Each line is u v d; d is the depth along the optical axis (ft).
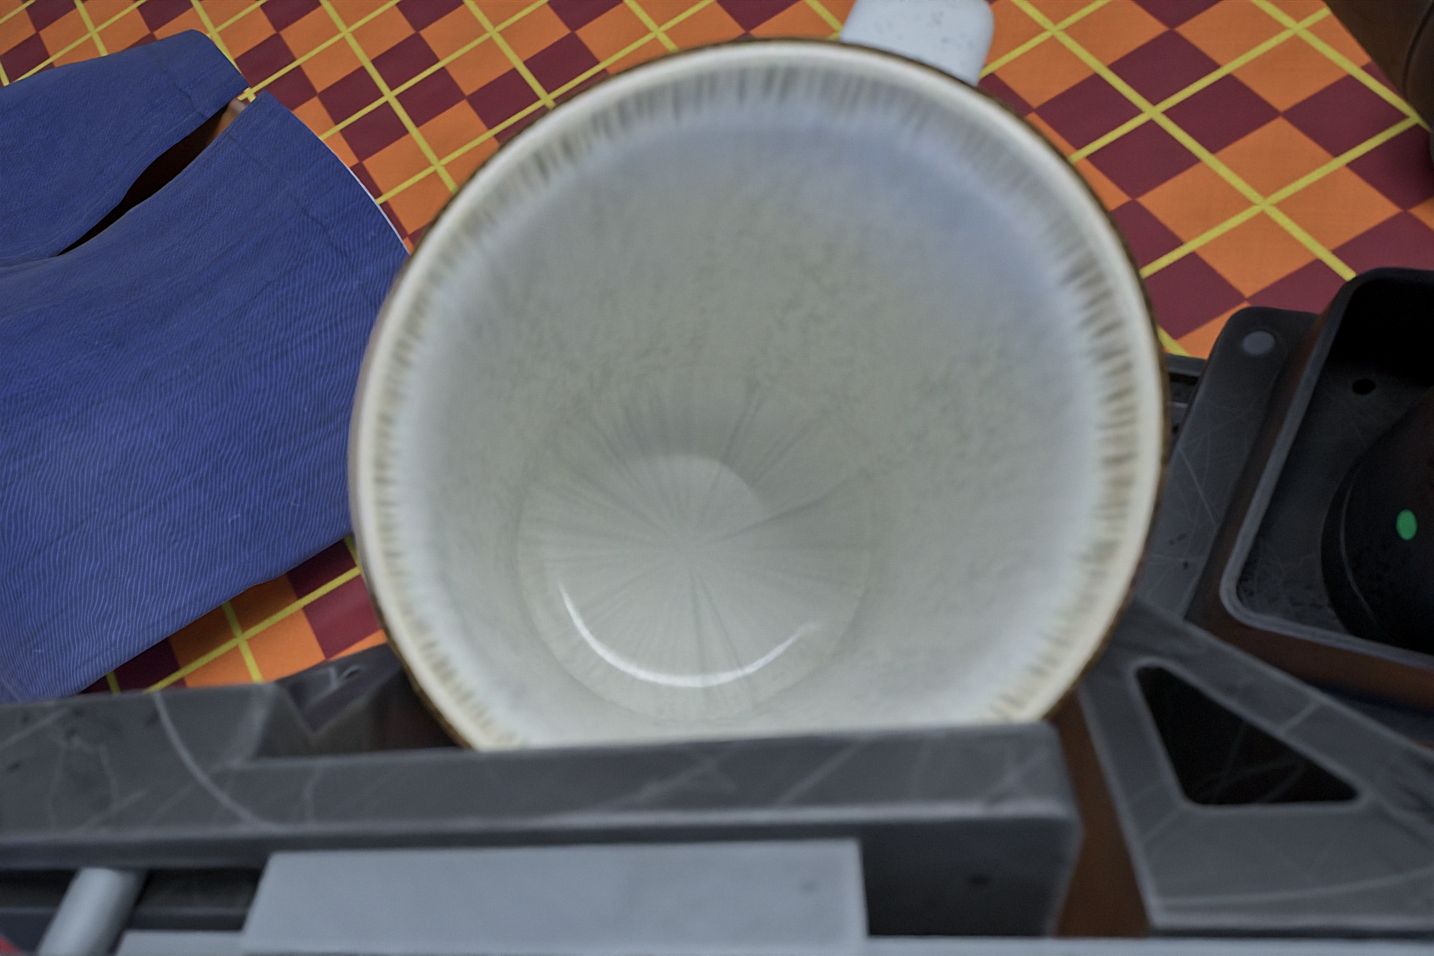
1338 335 0.538
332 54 1.607
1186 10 1.234
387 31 1.591
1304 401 0.494
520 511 0.574
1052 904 0.193
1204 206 1.149
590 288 0.391
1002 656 0.310
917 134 0.287
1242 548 0.490
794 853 0.191
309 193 1.197
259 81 1.632
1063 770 0.180
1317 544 0.530
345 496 1.192
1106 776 0.267
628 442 0.586
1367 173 1.112
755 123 0.298
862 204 0.321
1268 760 0.268
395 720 0.332
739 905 0.187
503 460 0.479
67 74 1.382
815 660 0.571
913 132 0.287
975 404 0.361
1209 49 1.209
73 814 0.246
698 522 0.587
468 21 1.551
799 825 0.188
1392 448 0.469
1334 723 0.260
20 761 0.268
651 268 0.396
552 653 0.586
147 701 0.270
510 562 0.546
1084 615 0.290
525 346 0.398
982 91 0.274
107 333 1.161
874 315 0.395
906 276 0.347
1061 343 0.295
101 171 1.329
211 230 1.221
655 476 0.587
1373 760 0.249
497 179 0.297
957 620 0.363
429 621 0.328
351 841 0.219
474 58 1.522
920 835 0.184
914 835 0.184
